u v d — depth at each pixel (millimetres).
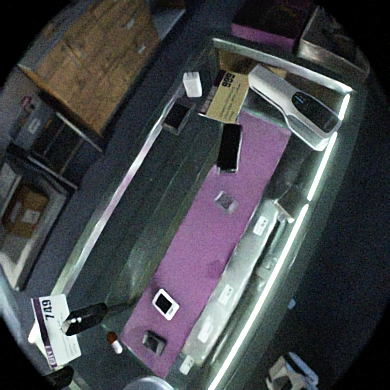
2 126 1297
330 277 1148
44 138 1686
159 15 1949
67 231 1657
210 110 473
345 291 1106
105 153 1761
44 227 1623
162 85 1807
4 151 1375
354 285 1100
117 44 1456
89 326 361
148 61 1891
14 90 1261
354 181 1244
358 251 1140
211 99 480
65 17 1082
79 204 1694
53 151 1824
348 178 1258
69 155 1536
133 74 1745
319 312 1115
